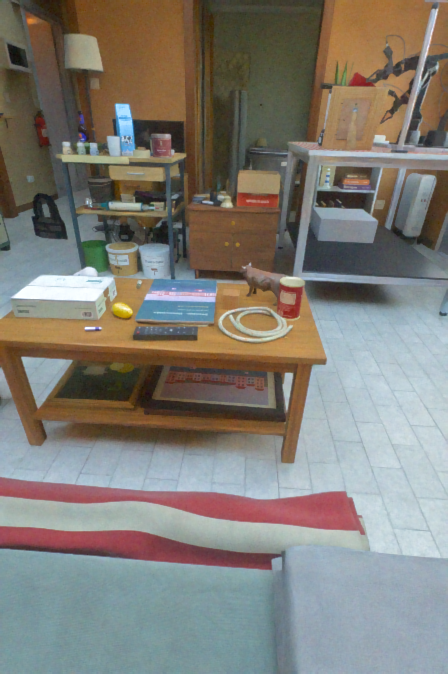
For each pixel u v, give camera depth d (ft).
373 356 5.474
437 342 5.904
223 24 16.974
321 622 1.155
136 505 2.742
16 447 3.737
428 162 5.473
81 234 10.942
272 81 17.994
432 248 10.653
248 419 3.585
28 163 13.630
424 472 3.622
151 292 3.809
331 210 8.932
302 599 1.215
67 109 16.840
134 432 3.971
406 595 1.190
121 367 4.257
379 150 6.079
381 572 1.238
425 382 4.939
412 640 1.112
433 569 1.236
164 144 6.579
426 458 3.779
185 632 1.295
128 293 3.908
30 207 13.850
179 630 1.299
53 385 4.635
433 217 10.696
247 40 17.225
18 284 7.455
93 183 7.730
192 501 2.834
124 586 1.409
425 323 6.486
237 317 3.418
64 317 3.348
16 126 12.810
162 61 9.947
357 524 2.743
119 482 3.411
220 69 17.367
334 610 1.170
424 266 6.929
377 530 3.077
